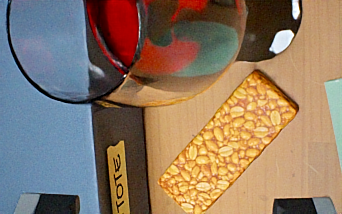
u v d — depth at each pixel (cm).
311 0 43.4
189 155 47.5
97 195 41.2
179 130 49.1
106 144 43.6
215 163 46.8
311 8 43.5
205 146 46.9
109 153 43.6
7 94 54.9
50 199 15.9
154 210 51.2
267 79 45.2
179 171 48.1
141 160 49.3
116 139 45.1
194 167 47.5
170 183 48.6
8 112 55.2
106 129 43.6
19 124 54.9
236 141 45.8
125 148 46.5
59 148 53.5
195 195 47.9
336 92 42.9
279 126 44.4
